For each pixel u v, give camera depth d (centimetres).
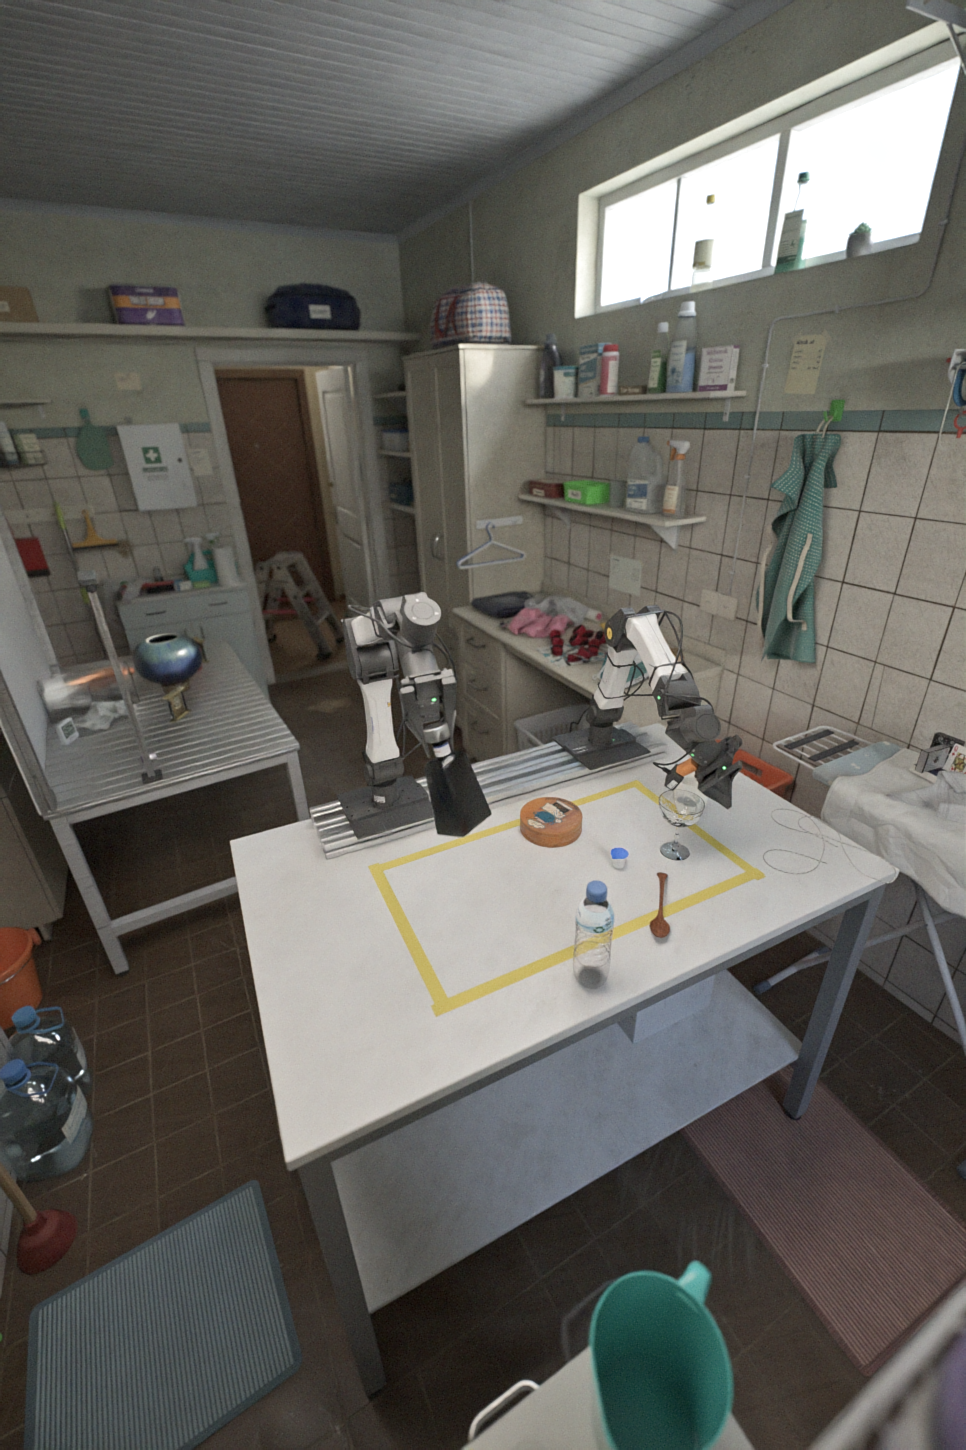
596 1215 151.2
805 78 162.1
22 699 206.9
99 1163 164.7
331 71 194.0
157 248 331.8
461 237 320.9
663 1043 165.9
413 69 194.5
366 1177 138.8
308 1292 139.4
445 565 328.6
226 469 386.4
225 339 358.9
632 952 112.0
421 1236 128.7
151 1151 167.2
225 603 379.9
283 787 328.1
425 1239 128.2
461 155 262.0
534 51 186.4
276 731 228.9
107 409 348.3
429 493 326.6
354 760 351.4
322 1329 133.8
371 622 113.9
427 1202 134.1
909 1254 142.3
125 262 327.9
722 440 210.9
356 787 326.2
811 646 195.8
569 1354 129.2
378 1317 135.3
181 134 234.2
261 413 552.6
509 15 168.9
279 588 511.5
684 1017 172.5
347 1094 90.1
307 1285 140.6
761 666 219.2
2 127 224.3
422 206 325.8
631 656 147.9
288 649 519.6
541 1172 138.8
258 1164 163.5
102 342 336.1
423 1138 145.9
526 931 117.1
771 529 202.6
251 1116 174.8
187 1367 128.6
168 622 372.1
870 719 188.3
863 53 149.7
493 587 316.0
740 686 229.6
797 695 208.9
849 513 179.0
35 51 178.9
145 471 356.9
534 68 195.8
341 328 367.8
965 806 146.4
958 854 137.2
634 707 219.3
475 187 296.4
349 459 447.2
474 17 169.3
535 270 275.6
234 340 362.0
